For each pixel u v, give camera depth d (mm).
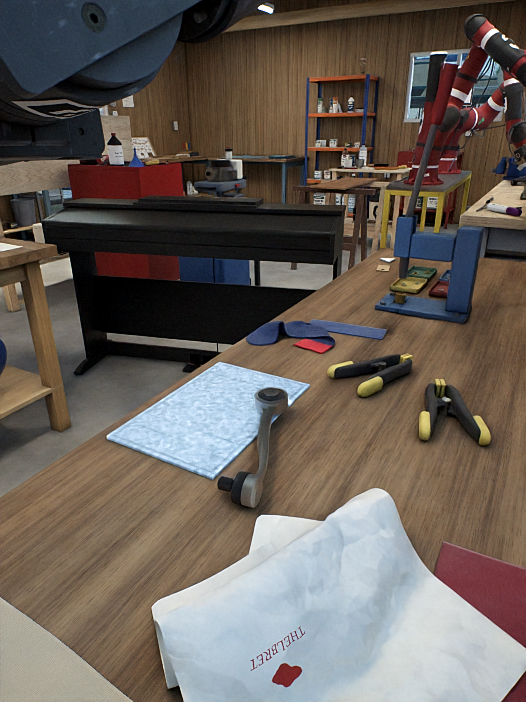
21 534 544
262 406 741
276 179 7806
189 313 2690
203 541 533
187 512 574
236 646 365
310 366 922
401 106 6573
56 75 117
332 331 1075
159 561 509
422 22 6121
